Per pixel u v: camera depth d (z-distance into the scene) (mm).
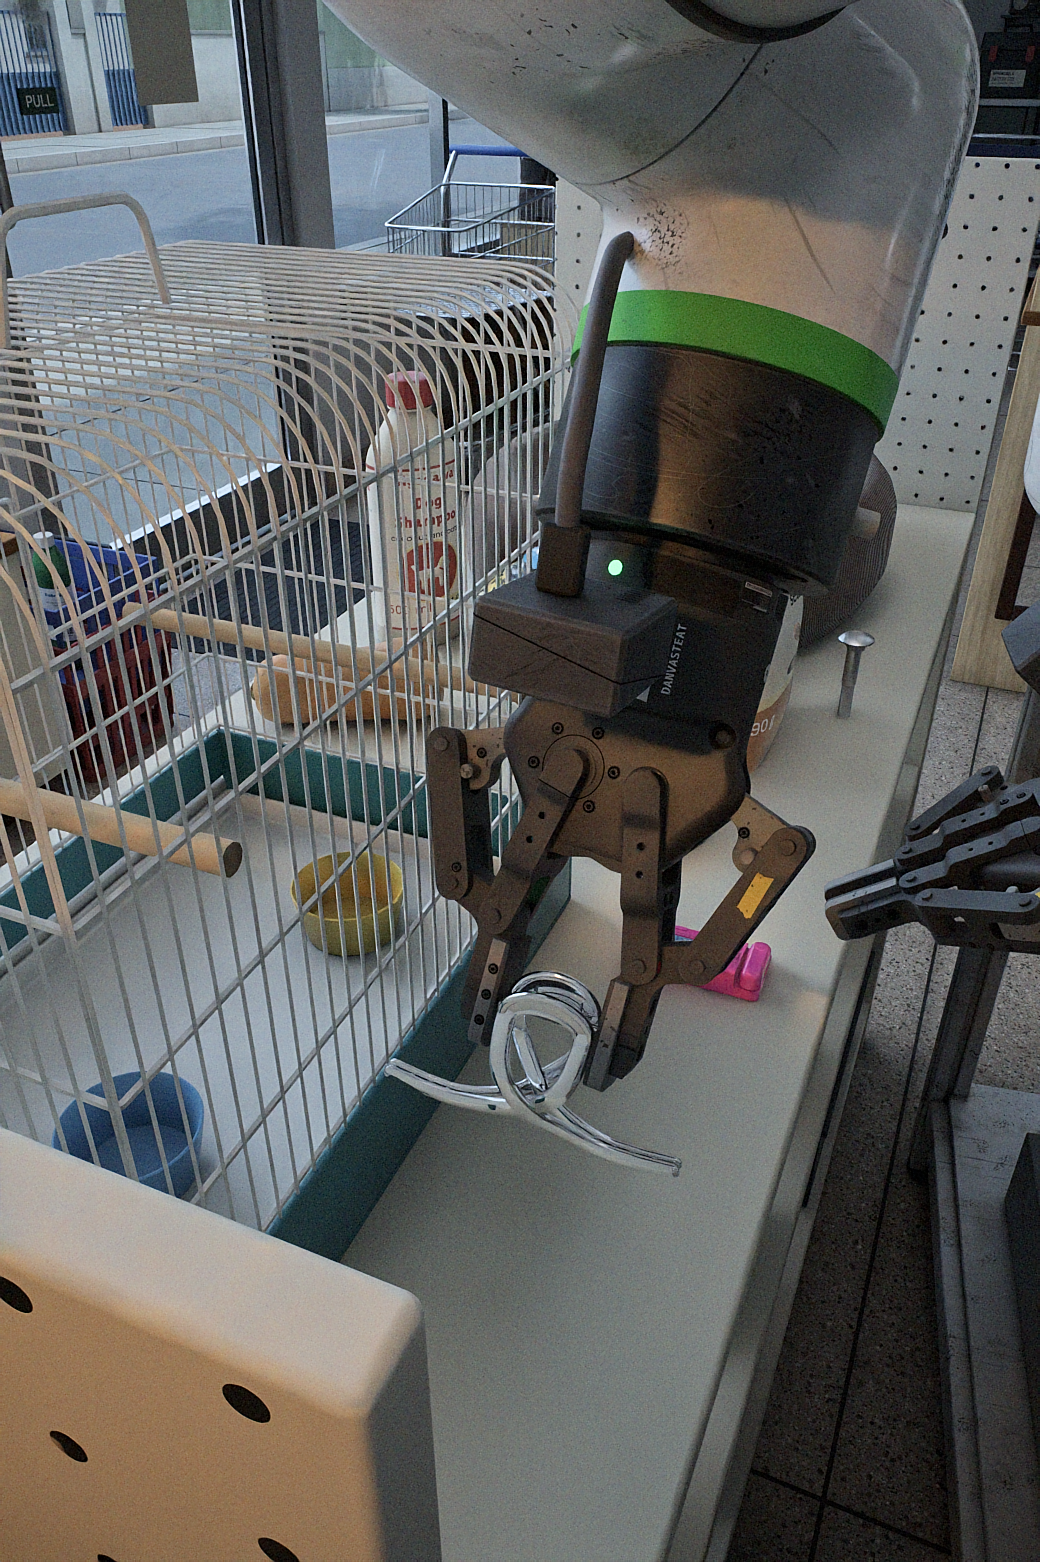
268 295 438
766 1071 553
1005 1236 1161
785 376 333
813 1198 1271
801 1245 1222
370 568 3009
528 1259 468
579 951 626
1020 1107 1301
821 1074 940
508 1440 407
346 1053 552
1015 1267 1121
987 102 5777
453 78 295
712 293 331
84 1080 538
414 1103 505
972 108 350
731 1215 485
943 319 1130
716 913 369
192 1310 99
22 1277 104
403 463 380
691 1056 561
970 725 2328
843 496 354
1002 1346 1063
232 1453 105
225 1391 127
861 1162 1423
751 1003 592
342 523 353
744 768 383
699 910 655
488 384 4263
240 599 2843
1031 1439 992
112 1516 126
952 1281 1131
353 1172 460
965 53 341
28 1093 531
